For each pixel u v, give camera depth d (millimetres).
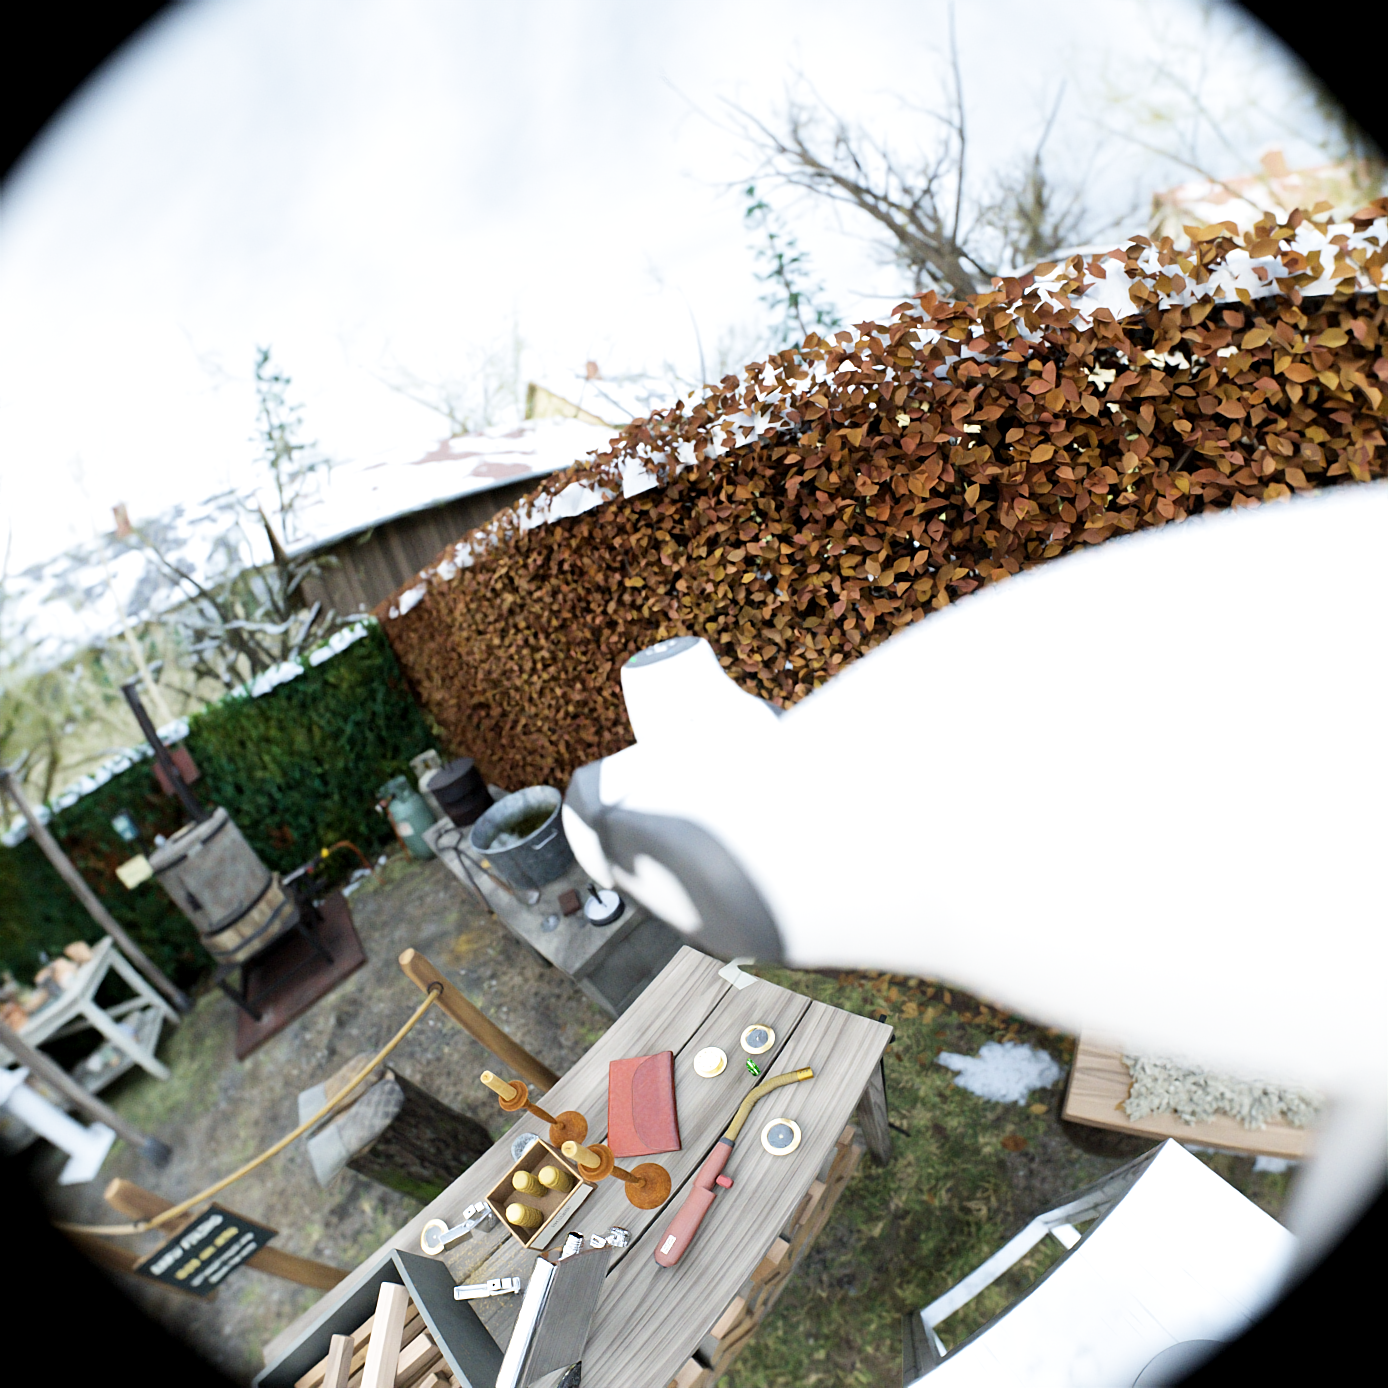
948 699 84
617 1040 550
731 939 127
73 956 989
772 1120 383
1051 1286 149
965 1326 318
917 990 1170
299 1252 512
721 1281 226
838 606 876
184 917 1780
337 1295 177
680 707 346
